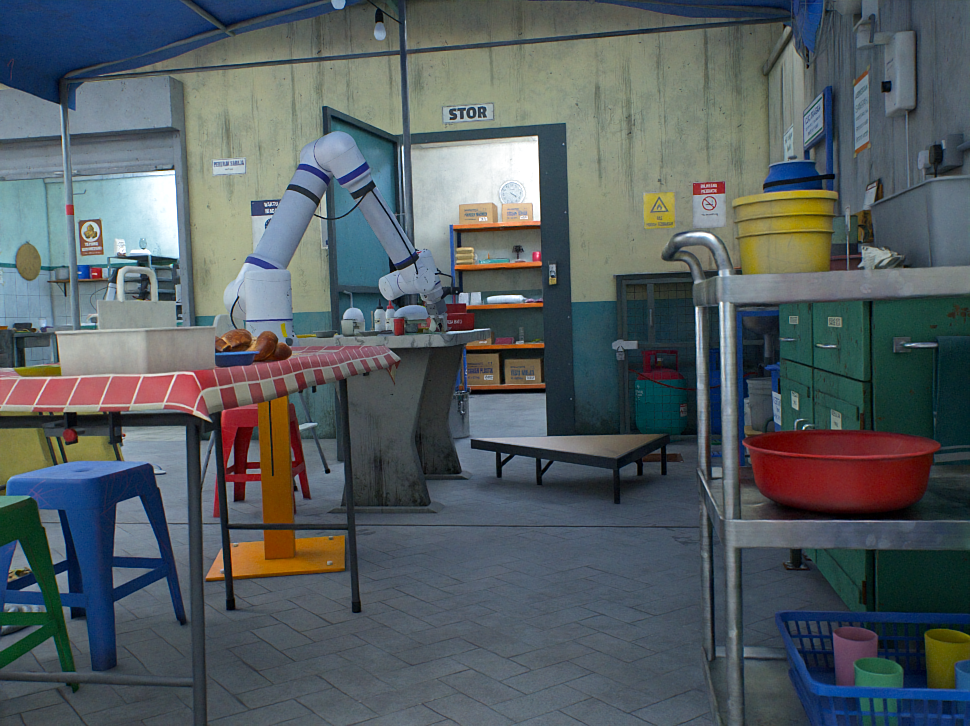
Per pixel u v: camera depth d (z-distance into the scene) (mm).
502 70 5901
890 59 2909
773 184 4039
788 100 4980
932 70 2710
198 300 6342
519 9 5861
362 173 3211
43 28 4458
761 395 4135
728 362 1250
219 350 1887
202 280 6328
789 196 1421
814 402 2300
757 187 5680
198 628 1496
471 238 9677
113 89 6141
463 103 5955
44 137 6284
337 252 5190
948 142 2490
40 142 6391
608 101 5801
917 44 2838
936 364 1727
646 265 5820
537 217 9548
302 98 6134
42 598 2186
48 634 1947
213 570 2937
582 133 5839
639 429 5602
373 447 3799
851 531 1234
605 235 5852
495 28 5893
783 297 1232
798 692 1512
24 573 3018
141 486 2345
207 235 6303
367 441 3802
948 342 1692
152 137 6255
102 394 1360
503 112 5916
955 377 1689
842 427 1990
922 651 1648
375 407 3787
